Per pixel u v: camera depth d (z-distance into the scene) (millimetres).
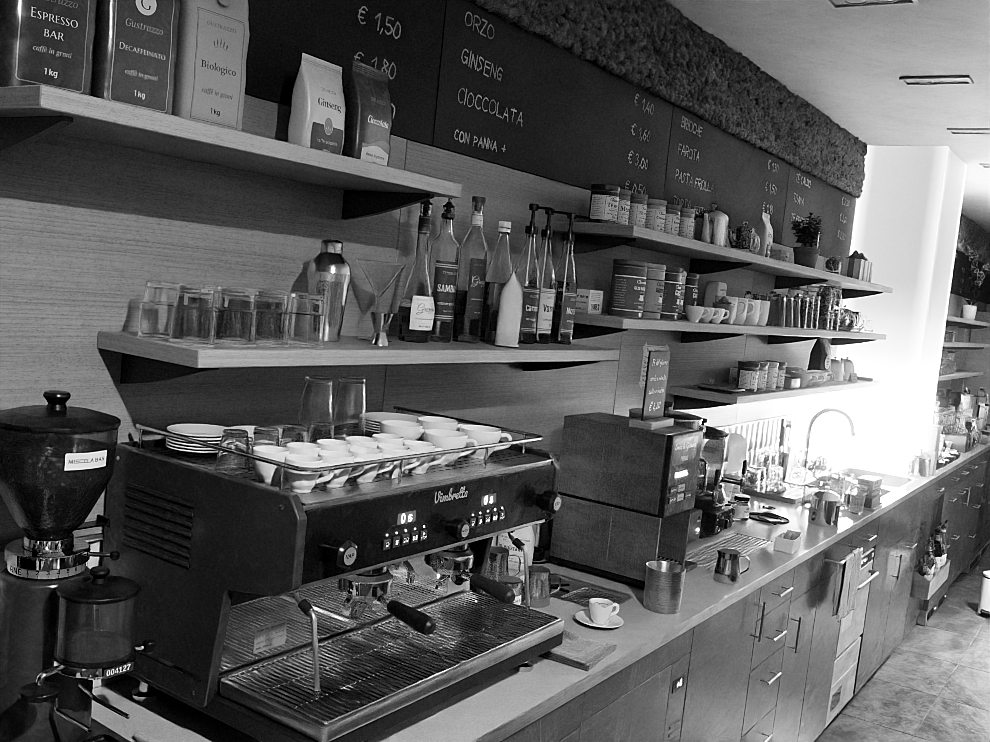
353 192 2135
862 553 4233
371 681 1726
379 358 1910
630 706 2360
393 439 1834
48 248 1601
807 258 4447
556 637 2083
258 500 1520
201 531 1597
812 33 3432
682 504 2820
